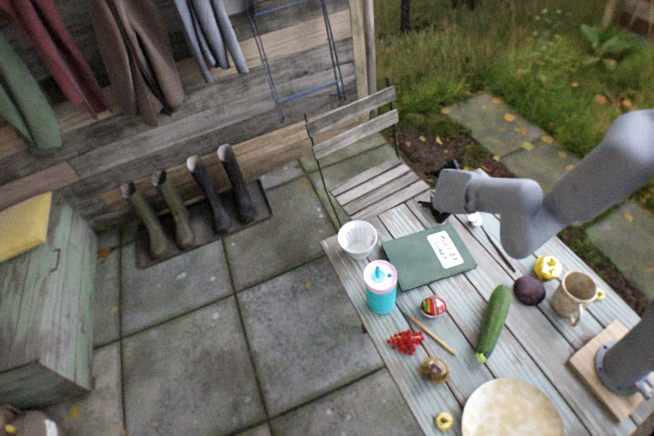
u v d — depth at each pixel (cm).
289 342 157.6
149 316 175.6
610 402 65.3
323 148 145.3
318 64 202.7
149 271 195.6
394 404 133.6
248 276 184.8
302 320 164.0
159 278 191.4
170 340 165.1
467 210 78.8
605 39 281.2
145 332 169.5
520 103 247.9
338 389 140.9
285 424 133.8
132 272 196.6
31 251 159.6
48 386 133.4
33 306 136.6
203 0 146.0
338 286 173.6
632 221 171.0
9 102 137.6
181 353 159.9
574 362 73.0
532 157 213.8
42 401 138.7
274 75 196.9
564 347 77.0
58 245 167.6
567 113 230.9
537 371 74.6
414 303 91.2
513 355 78.1
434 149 231.8
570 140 212.8
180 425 137.4
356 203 149.6
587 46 276.5
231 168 201.5
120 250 209.5
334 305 167.0
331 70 208.2
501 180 71.7
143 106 162.5
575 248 164.6
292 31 186.0
